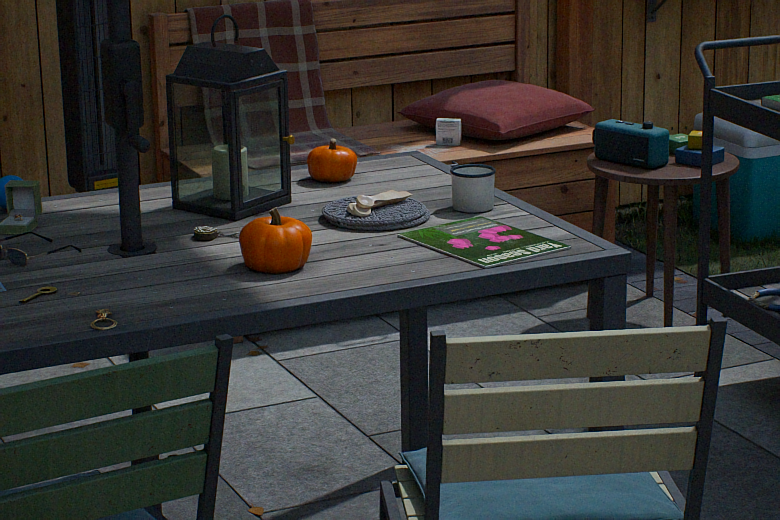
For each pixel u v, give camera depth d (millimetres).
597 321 3415
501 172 5392
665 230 5064
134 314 3082
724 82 6377
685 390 2695
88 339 2976
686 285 5606
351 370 4949
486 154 5337
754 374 4867
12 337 2981
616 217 6253
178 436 2645
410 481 3118
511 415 2688
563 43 5977
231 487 4233
